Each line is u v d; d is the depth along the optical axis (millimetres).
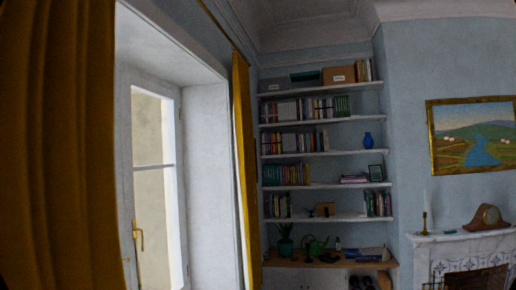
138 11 787
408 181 2092
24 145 333
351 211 2563
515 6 1829
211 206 1654
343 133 2610
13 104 328
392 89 2149
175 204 1596
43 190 393
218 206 1643
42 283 374
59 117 422
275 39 2749
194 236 1673
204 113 1689
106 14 524
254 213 1716
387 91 2225
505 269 1874
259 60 2839
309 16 2468
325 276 2223
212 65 1409
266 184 2552
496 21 1939
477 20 1986
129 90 1219
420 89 2095
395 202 2182
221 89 1668
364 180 2346
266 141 2569
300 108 2504
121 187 1124
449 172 1998
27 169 379
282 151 2529
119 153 1128
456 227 1982
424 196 1961
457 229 1942
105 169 513
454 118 2016
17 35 333
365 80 2386
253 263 1625
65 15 429
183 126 1720
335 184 2419
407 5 2086
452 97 2030
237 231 1648
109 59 525
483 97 1947
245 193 1540
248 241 1529
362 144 2564
